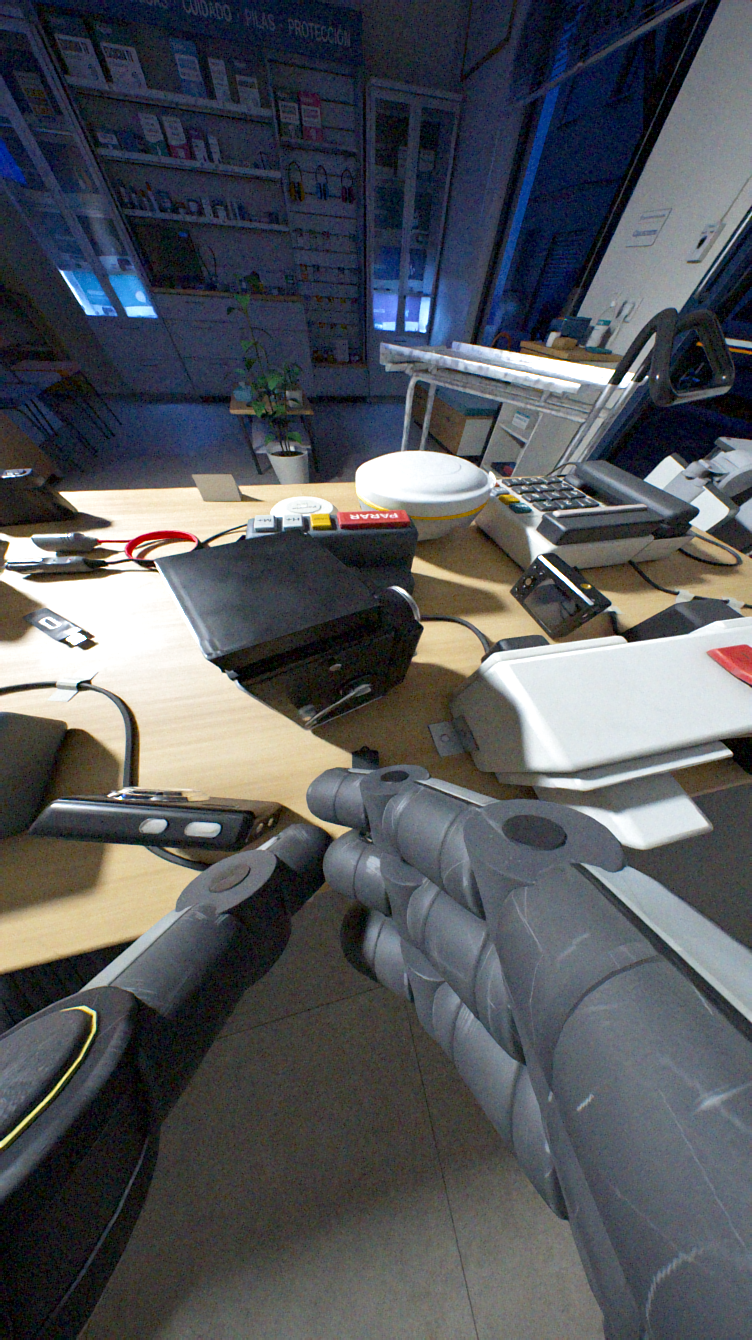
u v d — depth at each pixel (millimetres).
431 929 59
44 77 1902
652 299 1350
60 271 2410
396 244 2763
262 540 116
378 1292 454
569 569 241
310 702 147
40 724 176
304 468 1962
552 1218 497
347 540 232
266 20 1789
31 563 275
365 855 83
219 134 2159
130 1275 453
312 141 2178
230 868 82
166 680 224
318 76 2039
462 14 1936
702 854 475
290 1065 580
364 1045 600
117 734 197
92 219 2377
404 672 194
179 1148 520
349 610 94
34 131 1984
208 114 2090
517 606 297
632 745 113
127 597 277
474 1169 521
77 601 271
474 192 2181
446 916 59
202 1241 471
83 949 136
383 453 2640
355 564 259
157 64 1922
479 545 363
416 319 3256
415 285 3022
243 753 193
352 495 429
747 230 1057
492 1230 489
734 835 444
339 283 2866
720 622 171
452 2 1921
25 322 2792
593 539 289
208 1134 529
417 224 2681
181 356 2925
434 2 1912
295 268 2781
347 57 1921
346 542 233
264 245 2633
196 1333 430
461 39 1986
